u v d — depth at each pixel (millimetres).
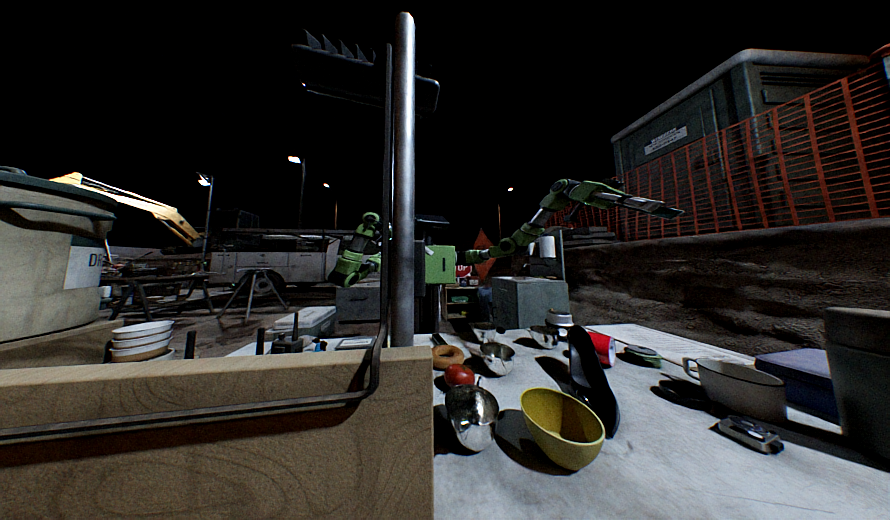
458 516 194
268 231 4332
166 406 101
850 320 261
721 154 1694
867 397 249
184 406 102
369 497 108
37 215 390
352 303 2408
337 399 102
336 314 2372
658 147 2134
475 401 318
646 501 206
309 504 104
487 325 659
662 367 466
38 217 391
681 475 231
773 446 256
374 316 2425
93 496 94
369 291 2447
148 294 4233
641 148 2302
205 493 99
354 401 112
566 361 496
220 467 101
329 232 4833
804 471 235
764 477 228
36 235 392
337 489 107
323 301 3877
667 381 388
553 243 1511
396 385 116
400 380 116
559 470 236
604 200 426
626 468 239
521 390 384
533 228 646
